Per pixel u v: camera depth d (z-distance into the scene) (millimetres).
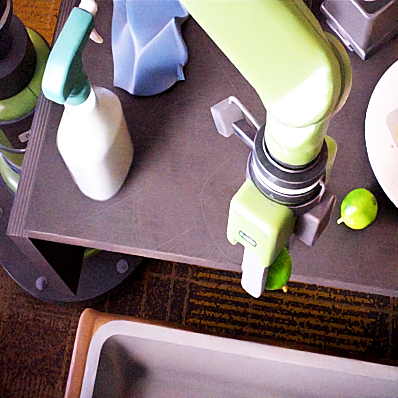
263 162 576
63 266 1095
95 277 1570
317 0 995
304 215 597
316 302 1585
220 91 949
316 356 982
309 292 1594
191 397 1097
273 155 572
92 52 975
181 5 985
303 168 607
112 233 883
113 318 1158
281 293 1594
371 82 948
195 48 973
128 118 938
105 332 1001
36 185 908
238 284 1604
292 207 584
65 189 905
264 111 937
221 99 944
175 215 889
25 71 1092
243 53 509
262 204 583
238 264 865
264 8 488
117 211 893
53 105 948
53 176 912
